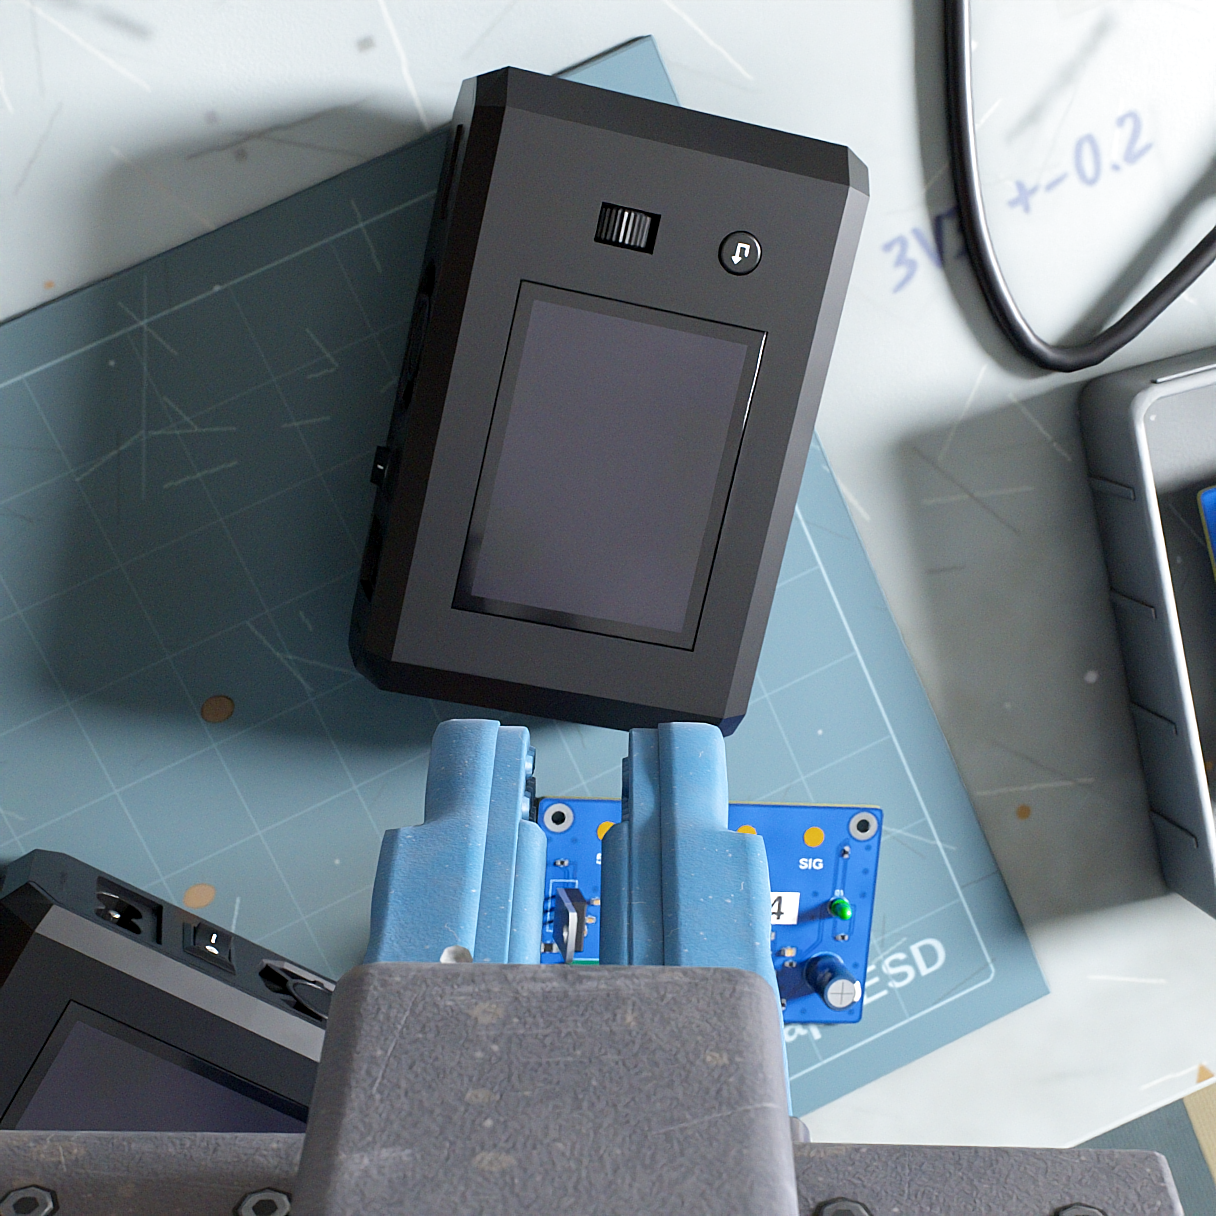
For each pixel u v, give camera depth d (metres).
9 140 0.376
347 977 0.151
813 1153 0.166
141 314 0.384
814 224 0.365
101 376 0.385
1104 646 0.434
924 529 0.422
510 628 0.370
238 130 0.383
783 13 0.397
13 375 0.382
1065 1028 0.449
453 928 0.206
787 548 0.415
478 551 0.366
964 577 0.425
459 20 0.387
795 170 0.363
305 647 0.401
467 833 0.220
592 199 0.357
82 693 0.395
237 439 0.391
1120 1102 0.455
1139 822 0.443
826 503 0.415
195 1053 0.374
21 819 0.398
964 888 0.436
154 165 0.382
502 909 0.210
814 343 0.369
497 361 0.360
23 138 0.377
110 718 0.397
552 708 0.379
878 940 0.435
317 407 0.393
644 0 0.392
